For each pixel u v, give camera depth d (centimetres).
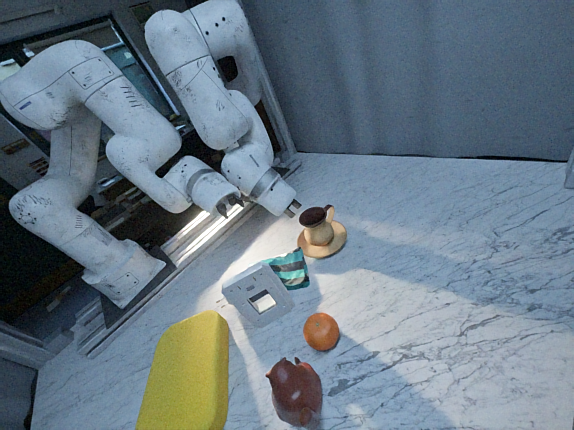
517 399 23.2
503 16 36.8
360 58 54.7
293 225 57.8
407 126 58.0
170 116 310.7
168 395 32.9
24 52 221.9
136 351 46.0
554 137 41.6
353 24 51.0
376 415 26.1
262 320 38.5
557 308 27.3
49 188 43.0
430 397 25.6
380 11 46.0
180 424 29.4
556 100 38.7
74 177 49.0
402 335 31.1
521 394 23.3
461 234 39.0
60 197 43.5
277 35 64.1
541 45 36.2
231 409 32.0
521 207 38.7
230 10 38.1
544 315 27.3
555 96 38.5
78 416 39.9
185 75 33.6
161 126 39.4
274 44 66.8
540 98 39.9
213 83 35.6
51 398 45.0
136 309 52.8
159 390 33.9
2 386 44.5
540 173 42.4
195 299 50.9
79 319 54.4
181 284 56.6
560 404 22.0
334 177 67.7
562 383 22.9
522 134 44.7
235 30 39.6
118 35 264.7
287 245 53.0
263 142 46.3
